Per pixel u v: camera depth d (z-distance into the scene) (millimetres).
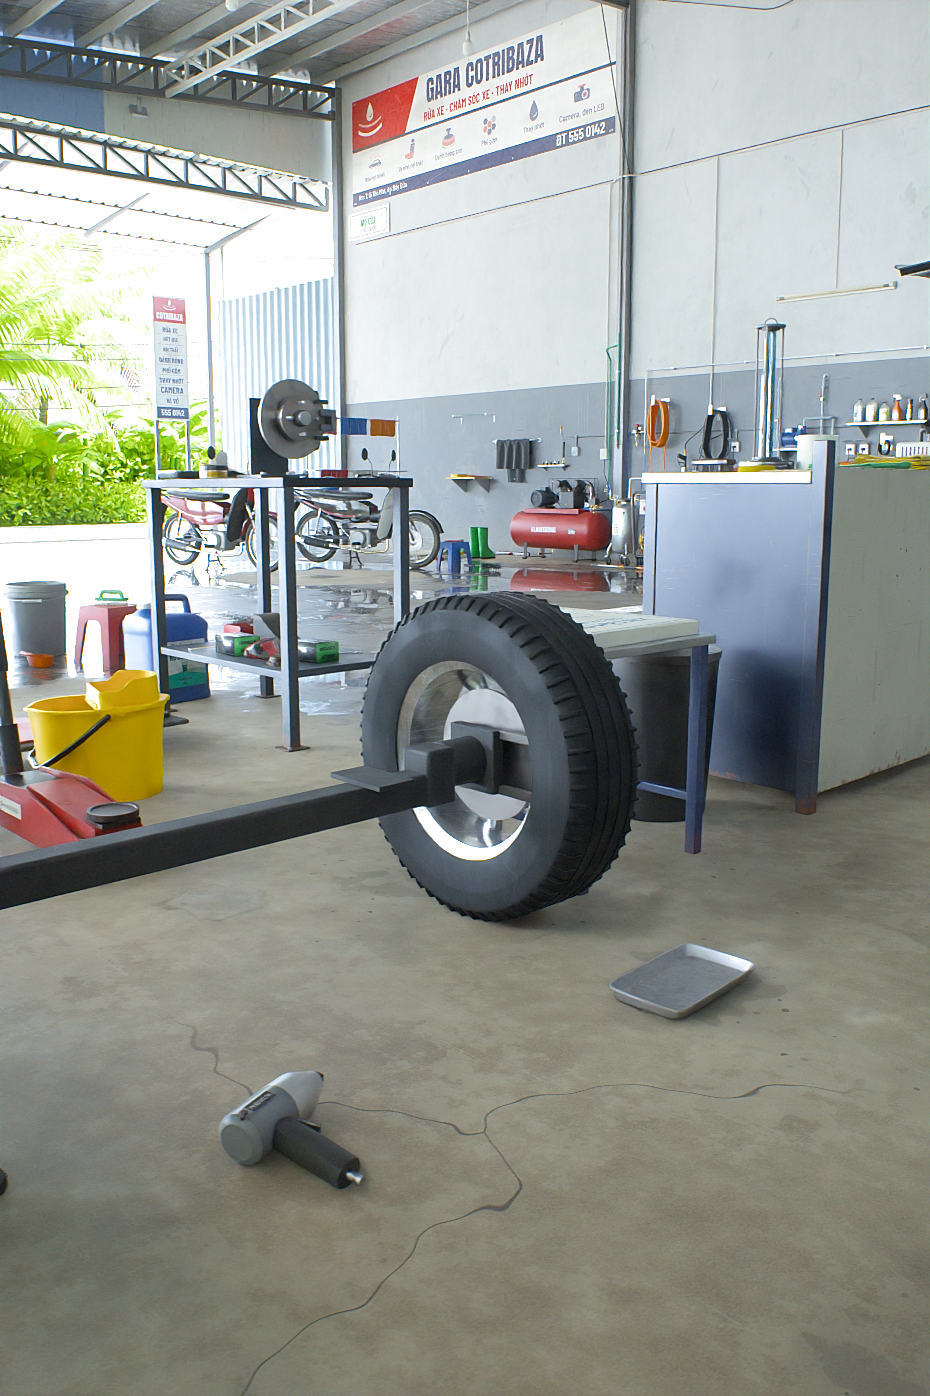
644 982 1886
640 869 2471
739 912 2217
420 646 2175
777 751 2923
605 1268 1194
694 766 2539
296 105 15528
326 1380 1038
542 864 2002
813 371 10993
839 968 1953
